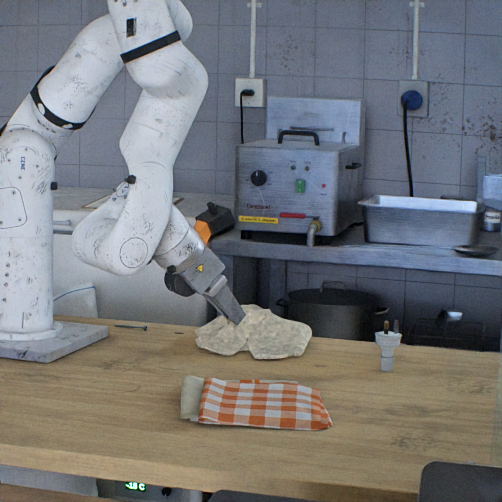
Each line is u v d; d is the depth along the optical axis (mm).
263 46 3573
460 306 3551
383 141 3522
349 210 3098
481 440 1402
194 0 3608
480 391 1621
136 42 1628
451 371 1729
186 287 1778
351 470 1293
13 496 1279
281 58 3564
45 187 1771
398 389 1626
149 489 3220
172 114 1671
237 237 3044
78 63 1738
